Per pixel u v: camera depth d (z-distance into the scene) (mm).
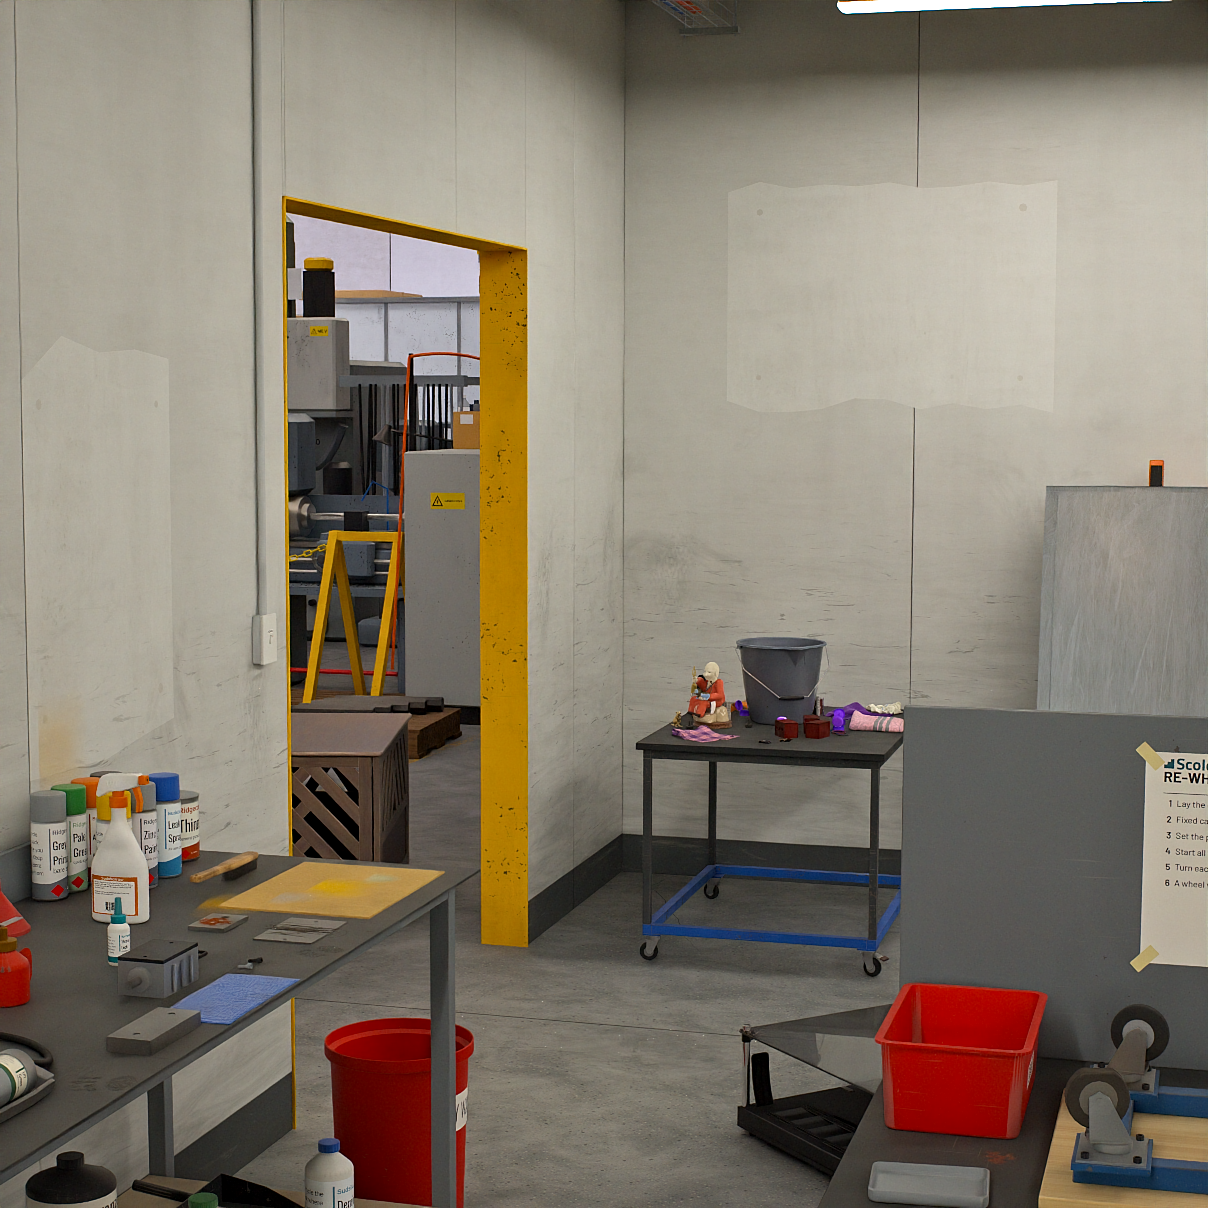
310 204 5352
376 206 5763
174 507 4694
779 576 8097
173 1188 4435
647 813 6978
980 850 3090
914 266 7859
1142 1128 2736
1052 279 7730
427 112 6109
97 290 4344
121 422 4455
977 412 7844
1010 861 3080
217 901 4046
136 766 4560
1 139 3983
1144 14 7563
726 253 8043
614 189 8000
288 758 5310
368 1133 4523
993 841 3084
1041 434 7789
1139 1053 2784
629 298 8159
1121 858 3037
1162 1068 3042
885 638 8009
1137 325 7664
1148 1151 2542
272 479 5178
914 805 3110
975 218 7784
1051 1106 2879
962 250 7807
